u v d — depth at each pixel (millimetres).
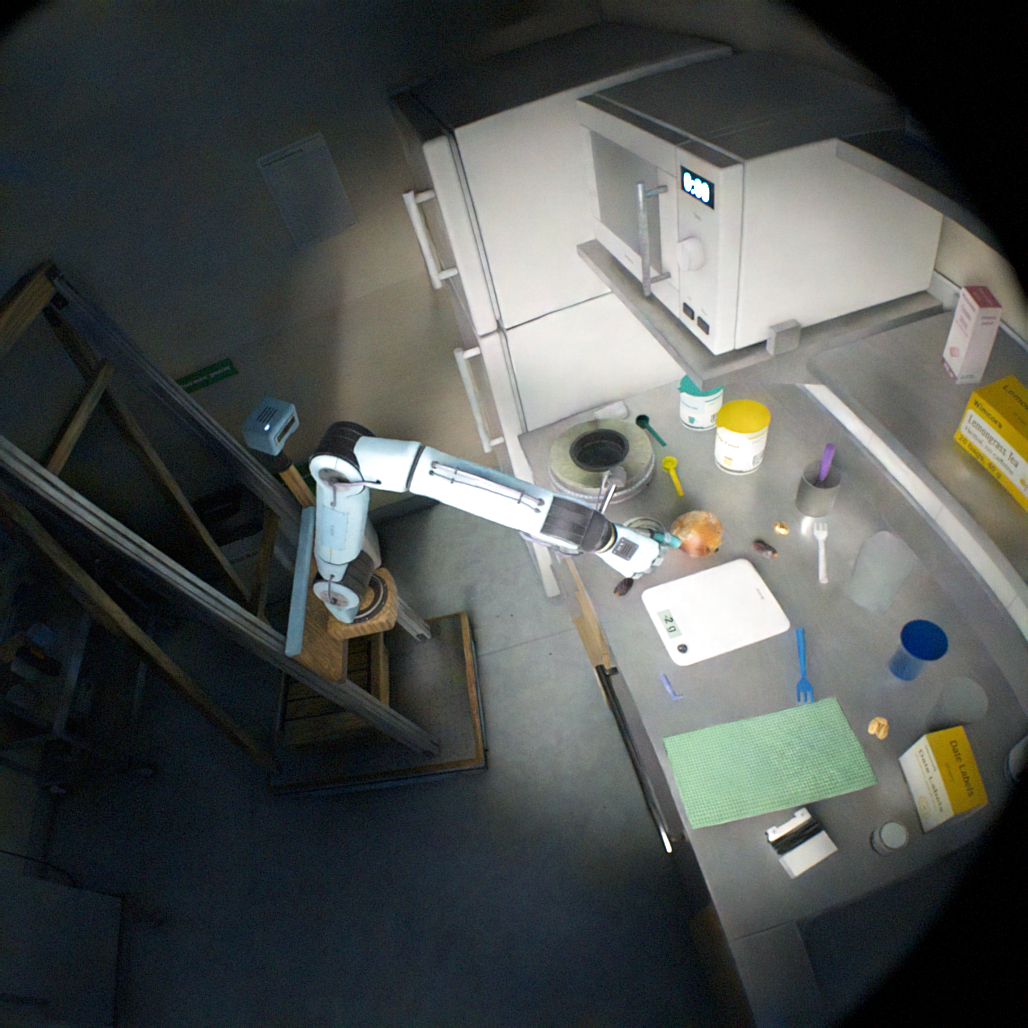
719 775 864
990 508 528
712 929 956
